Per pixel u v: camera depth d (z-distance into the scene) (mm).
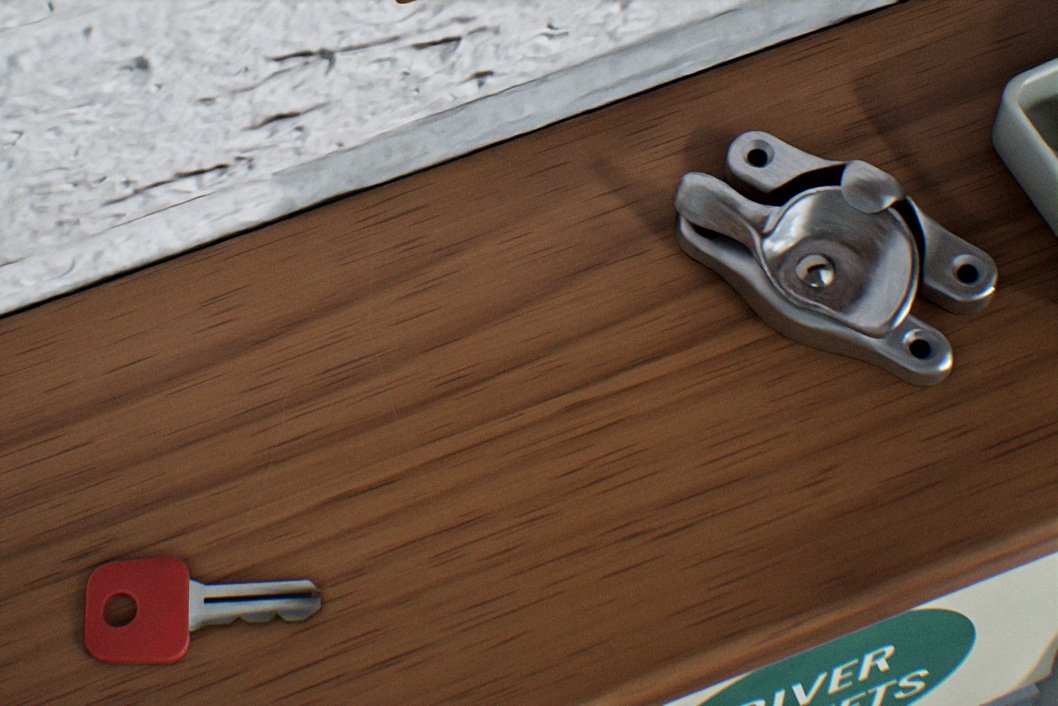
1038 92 506
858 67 530
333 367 497
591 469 478
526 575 466
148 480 486
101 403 497
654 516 471
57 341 507
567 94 525
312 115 492
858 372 486
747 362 489
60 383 501
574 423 485
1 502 485
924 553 462
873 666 826
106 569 473
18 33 435
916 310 493
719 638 455
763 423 481
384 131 508
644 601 461
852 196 491
